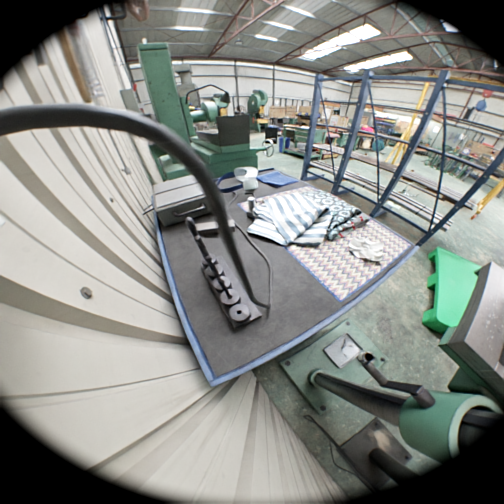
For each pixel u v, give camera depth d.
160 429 0.094
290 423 0.562
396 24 2.354
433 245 1.483
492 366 0.107
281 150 4.112
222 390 0.290
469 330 0.152
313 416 0.581
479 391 0.112
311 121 1.803
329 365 0.754
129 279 0.216
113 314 0.140
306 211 0.418
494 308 0.166
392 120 6.325
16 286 0.059
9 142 0.065
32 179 0.095
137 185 0.549
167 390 0.133
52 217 0.109
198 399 0.176
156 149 2.455
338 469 0.353
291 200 0.461
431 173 3.656
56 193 0.121
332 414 0.579
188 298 0.288
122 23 1.938
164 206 0.399
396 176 1.345
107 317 0.129
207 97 6.470
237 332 0.243
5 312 0.052
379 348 0.826
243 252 0.372
